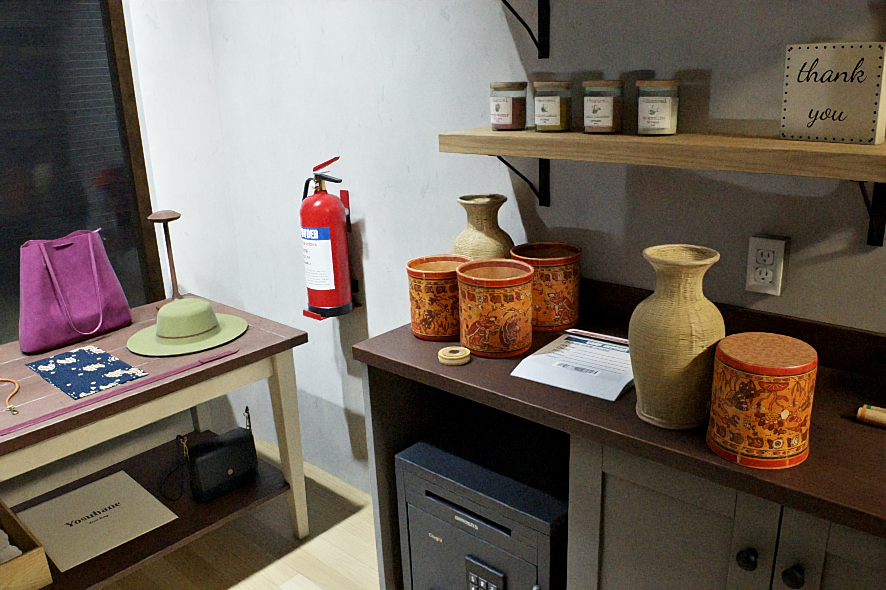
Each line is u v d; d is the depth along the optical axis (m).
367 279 2.378
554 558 1.490
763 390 1.063
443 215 2.078
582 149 1.449
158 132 2.557
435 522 1.698
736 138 1.359
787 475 1.077
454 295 1.644
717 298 1.587
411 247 2.200
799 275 1.454
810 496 1.028
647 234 1.663
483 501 1.566
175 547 2.081
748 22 1.396
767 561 1.134
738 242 1.523
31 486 2.425
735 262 1.539
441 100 1.975
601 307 1.774
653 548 1.290
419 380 1.544
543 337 1.674
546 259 1.646
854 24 1.273
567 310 1.699
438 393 1.890
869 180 1.114
